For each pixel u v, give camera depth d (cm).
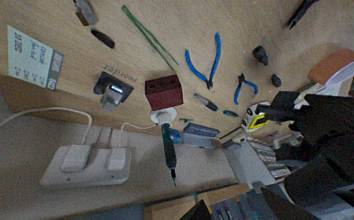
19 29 14.2
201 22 17.7
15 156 19.8
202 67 23.9
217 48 20.8
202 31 18.7
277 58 26.2
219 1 16.2
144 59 20.2
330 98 18.6
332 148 12.1
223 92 31.3
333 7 20.1
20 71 17.6
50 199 19.2
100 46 17.4
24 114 23.7
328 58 28.6
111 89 19.4
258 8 17.9
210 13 17.1
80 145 21.1
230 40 20.8
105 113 28.2
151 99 21.4
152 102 22.1
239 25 19.2
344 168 10.8
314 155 16.5
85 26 14.1
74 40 16.2
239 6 17.1
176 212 24.2
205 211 6.0
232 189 40.5
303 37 23.4
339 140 11.8
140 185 28.9
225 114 37.8
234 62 24.6
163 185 32.5
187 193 33.6
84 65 18.9
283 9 18.7
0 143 19.7
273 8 18.3
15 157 19.8
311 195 13.0
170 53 20.3
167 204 24.1
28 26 14.2
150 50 19.3
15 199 17.2
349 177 10.3
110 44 16.5
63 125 27.1
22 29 14.3
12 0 12.5
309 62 29.4
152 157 36.2
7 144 20.1
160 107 23.7
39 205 18.2
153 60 20.6
